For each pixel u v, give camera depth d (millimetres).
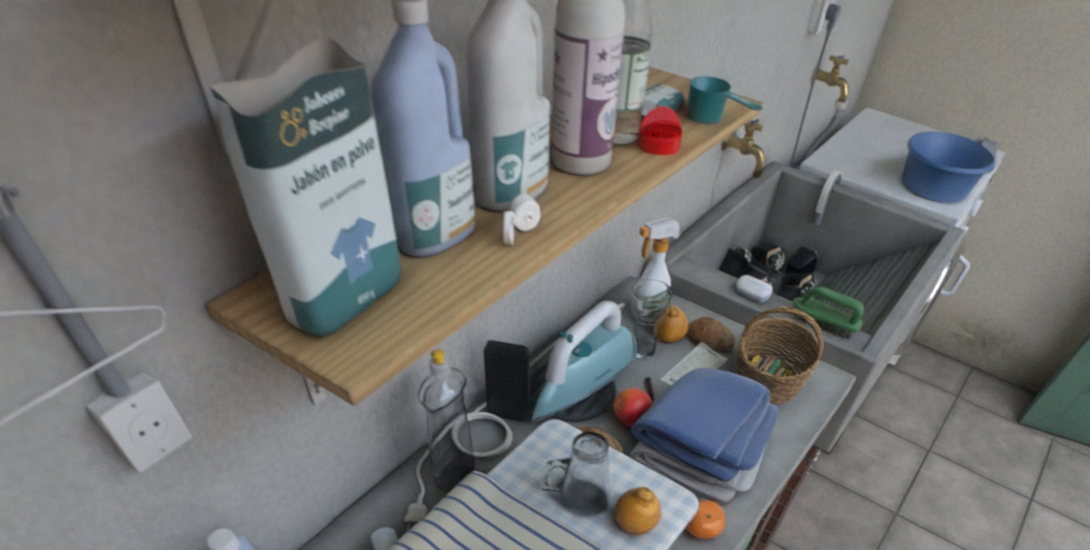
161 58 564
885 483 2394
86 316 626
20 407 617
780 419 1295
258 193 562
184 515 852
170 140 606
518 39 705
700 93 1003
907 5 2142
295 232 589
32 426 636
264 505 967
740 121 1068
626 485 1042
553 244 812
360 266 679
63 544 729
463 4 795
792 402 1325
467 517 979
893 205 1825
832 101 2175
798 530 2250
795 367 1376
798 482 1786
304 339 687
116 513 766
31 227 550
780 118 1863
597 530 988
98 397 677
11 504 657
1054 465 2487
